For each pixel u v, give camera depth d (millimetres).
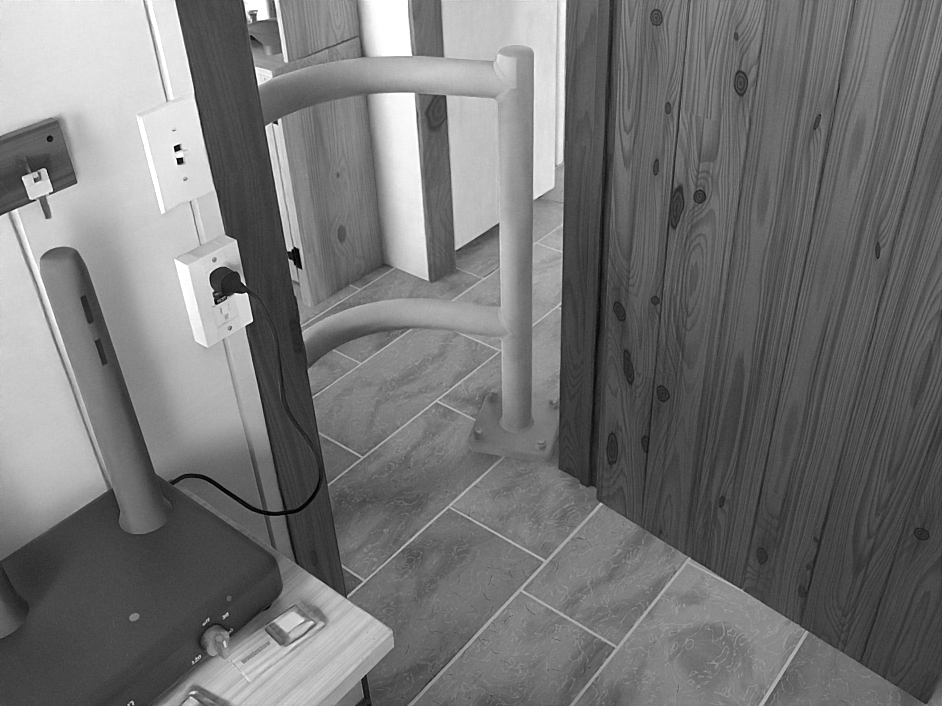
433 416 2733
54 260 882
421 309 2473
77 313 909
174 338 1179
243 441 1340
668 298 1943
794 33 1501
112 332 1104
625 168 1873
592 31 1824
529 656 2066
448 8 2947
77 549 1054
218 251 1151
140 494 1046
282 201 3024
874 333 1636
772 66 1553
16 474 1069
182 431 1243
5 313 991
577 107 1932
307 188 3008
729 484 2056
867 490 1795
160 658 946
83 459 1134
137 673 929
